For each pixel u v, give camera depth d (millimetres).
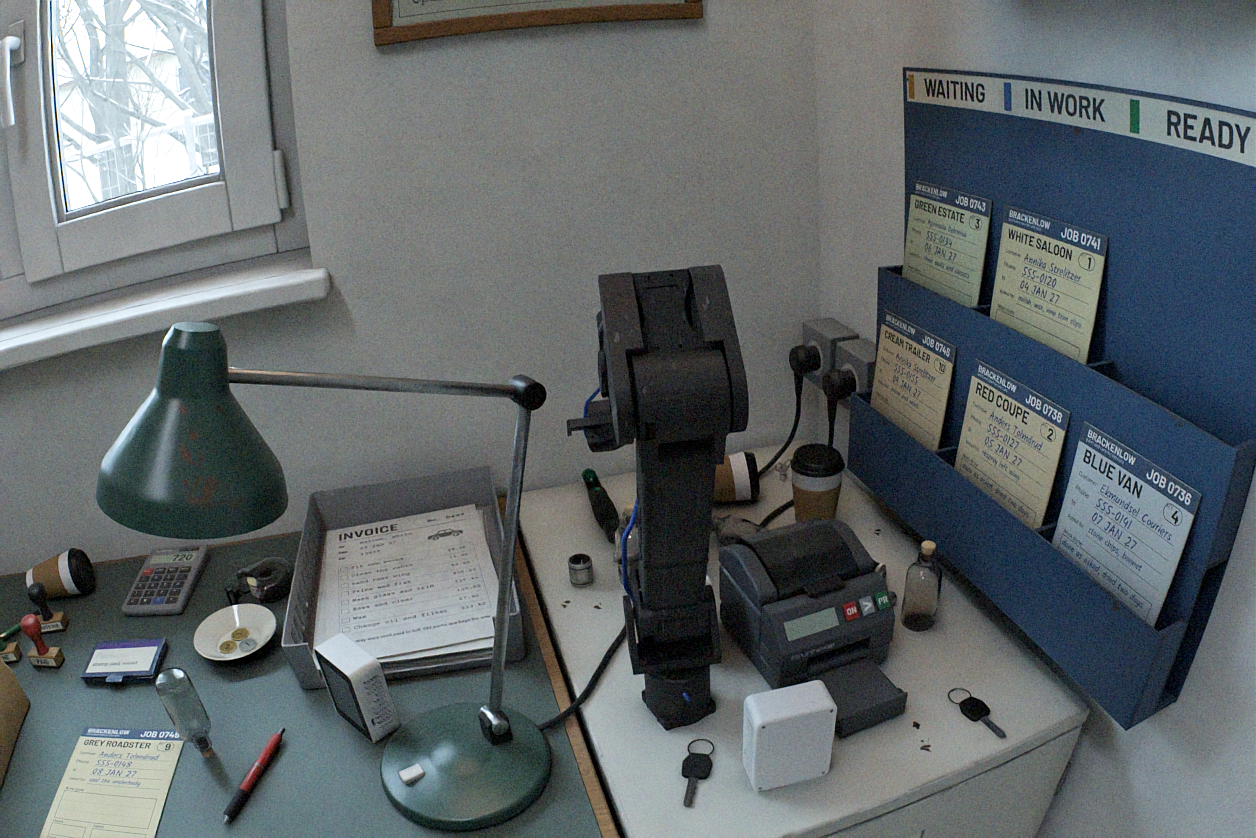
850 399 1014
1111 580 614
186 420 443
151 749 686
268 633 861
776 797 650
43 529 988
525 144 1013
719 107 1063
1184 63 486
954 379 843
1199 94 481
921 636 830
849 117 1023
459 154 994
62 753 659
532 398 616
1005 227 755
